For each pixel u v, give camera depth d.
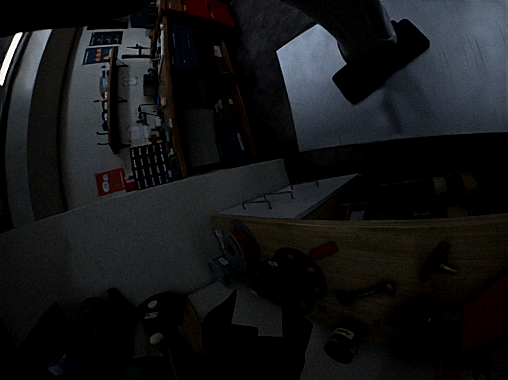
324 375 0.209
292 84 0.348
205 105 1.659
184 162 0.922
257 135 1.609
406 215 0.701
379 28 0.063
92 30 0.784
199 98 1.694
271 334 0.399
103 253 0.503
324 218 0.528
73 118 0.837
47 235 0.334
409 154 0.628
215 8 1.092
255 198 1.069
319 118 0.325
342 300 0.275
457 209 0.202
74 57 0.730
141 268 0.603
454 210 0.208
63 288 0.333
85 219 0.472
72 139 0.845
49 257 0.322
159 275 0.650
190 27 1.009
